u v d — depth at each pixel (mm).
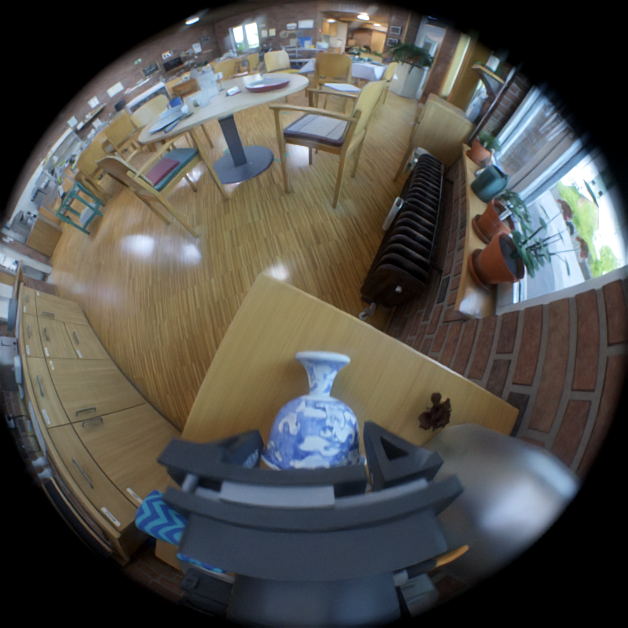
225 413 148
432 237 626
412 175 796
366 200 1169
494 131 328
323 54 612
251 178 1208
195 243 1112
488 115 275
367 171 1228
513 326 226
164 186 669
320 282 1064
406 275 587
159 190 662
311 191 1178
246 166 1220
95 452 276
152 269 1085
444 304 536
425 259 600
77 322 783
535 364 147
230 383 153
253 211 1148
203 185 1210
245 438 87
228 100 485
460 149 627
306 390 153
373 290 848
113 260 1111
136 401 775
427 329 583
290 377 155
